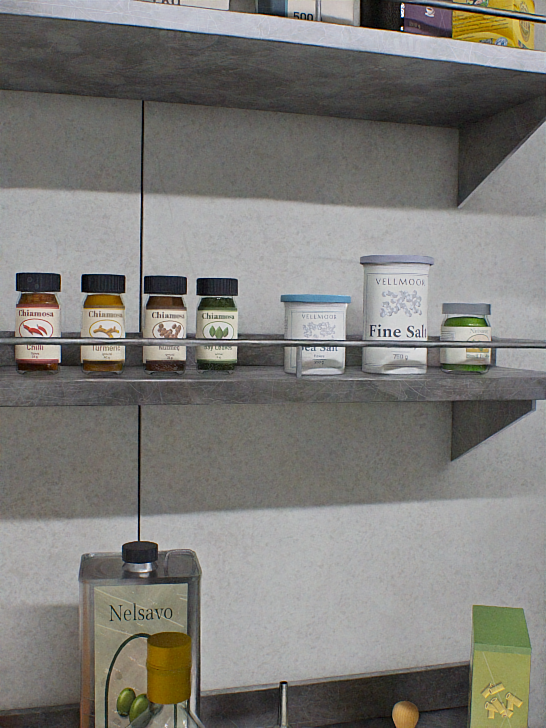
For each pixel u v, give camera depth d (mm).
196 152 1023
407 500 1127
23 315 816
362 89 934
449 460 1142
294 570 1087
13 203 966
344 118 1074
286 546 1082
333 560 1101
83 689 820
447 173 1119
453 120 1070
